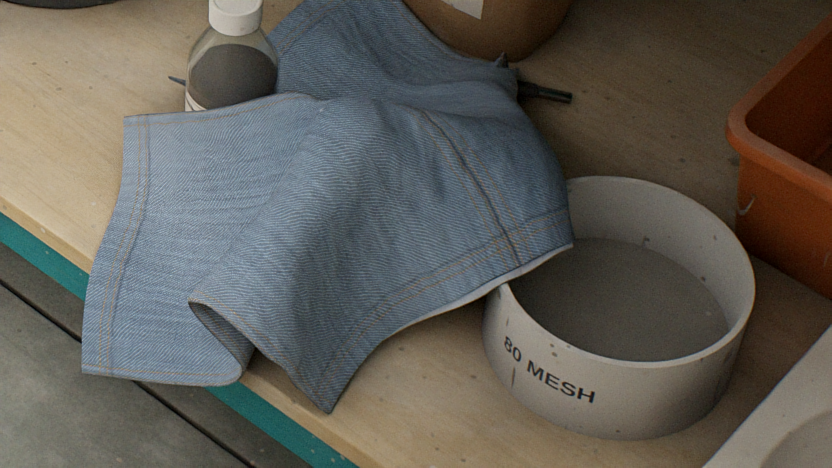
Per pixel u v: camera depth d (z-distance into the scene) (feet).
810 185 4.056
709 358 3.922
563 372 3.976
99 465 4.839
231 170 4.394
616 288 4.259
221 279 3.993
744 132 4.140
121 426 4.916
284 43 4.826
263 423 4.375
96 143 4.679
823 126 4.545
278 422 4.328
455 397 4.139
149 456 4.852
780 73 4.256
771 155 4.093
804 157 4.536
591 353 4.141
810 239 4.201
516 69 4.697
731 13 4.916
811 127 4.491
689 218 4.206
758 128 4.258
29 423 4.932
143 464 4.836
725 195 4.502
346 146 4.057
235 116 4.359
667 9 4.934
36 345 5.100
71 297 5.206
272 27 4.935
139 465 4.835
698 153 4.594
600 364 3.911
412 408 4.124
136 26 4.953
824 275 4.239
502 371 4.142
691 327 4.180
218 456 4.845
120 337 4.335
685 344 4.150
